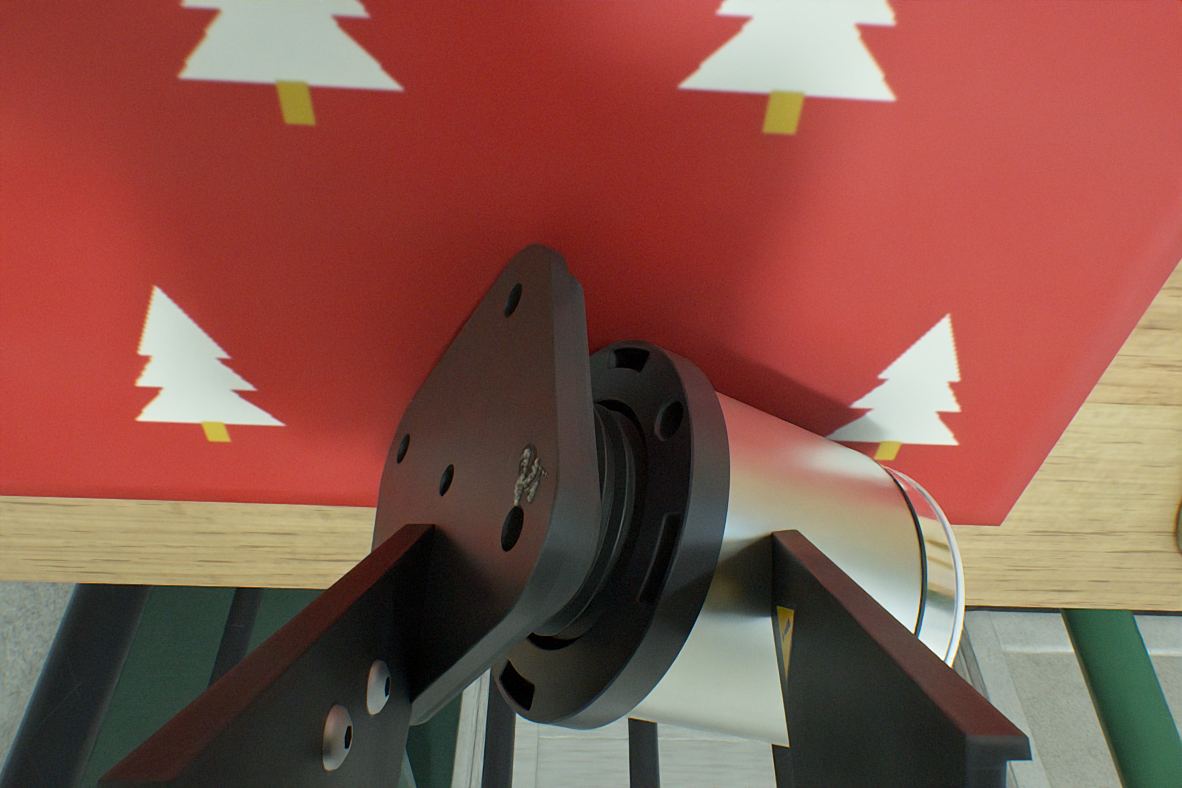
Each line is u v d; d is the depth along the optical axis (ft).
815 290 0.505
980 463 0.625
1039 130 0.432
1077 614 1.342
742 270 0.493
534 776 4.946
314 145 0.433
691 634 0.407
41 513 0.659
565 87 0.412
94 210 0.460
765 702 0.450
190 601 2.709
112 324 0.519
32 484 0.631
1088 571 0.736
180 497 0.645
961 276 0.499
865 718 0.271
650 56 0.402
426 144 0.433
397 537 0.398
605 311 0.515
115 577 0.726
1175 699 5.342
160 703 2.476
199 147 0.433
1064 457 0.623
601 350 0.519
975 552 0.712
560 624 0.437
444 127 0.427
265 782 0.218
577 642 0.429
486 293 0.504
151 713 2.454
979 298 0.511
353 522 0.672
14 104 0.415
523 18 0.388
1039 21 0.392
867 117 0.425
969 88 0.415
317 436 0.595
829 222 0.470
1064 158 0.443
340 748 0.266
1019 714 5.153
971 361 0.549
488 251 0.482
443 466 0.454
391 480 0.531
